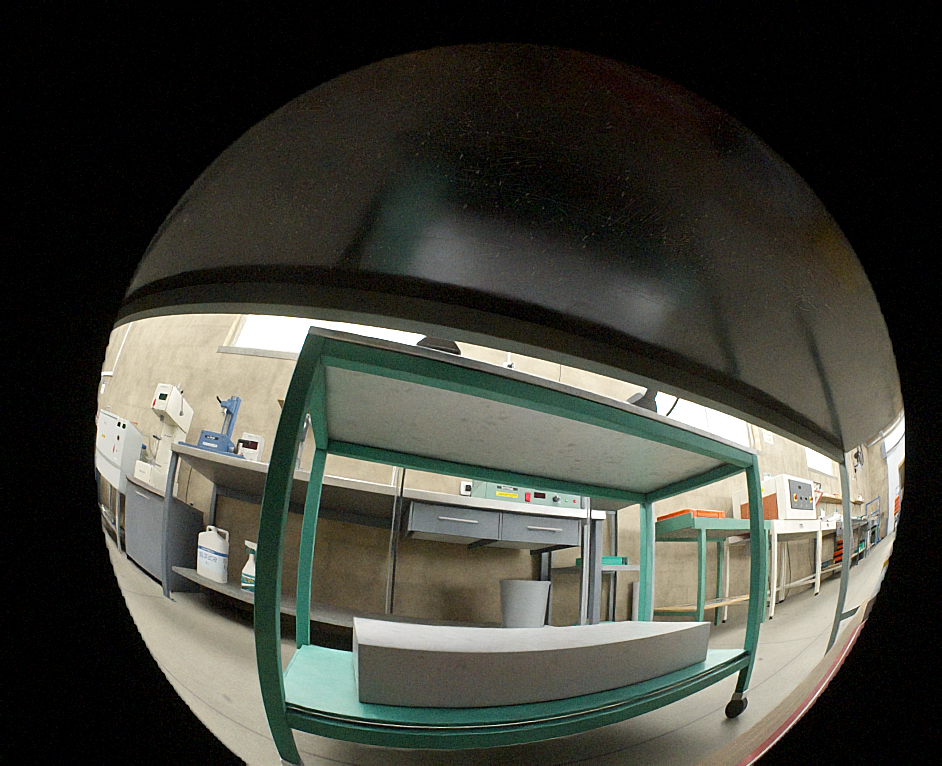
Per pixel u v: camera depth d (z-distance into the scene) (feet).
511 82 0.560
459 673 1.596
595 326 1.674
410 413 2.348
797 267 0.981
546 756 1.963
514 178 0.959
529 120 0.721
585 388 9.874
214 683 1.648
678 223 1.026
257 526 6.405
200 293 1.214
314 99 0.450
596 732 2.401
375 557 7.040
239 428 6.849
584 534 6.766
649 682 1.894
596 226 1.124
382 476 7.604
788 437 2.295
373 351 1.657
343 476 7.346
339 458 7.431
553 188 0.986
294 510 6.591
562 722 1.437
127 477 3.792
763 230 0.894
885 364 1.104
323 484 4.881
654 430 2.194
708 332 1.580
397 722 1.217
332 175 0.878
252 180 0.756
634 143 0.741
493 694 1.613
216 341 7.148
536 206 1.069
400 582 7.030
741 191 0.766
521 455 2.966
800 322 1.299
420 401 2.188
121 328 5.373
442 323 1.540
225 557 4.855
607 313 1.577
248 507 6.450
